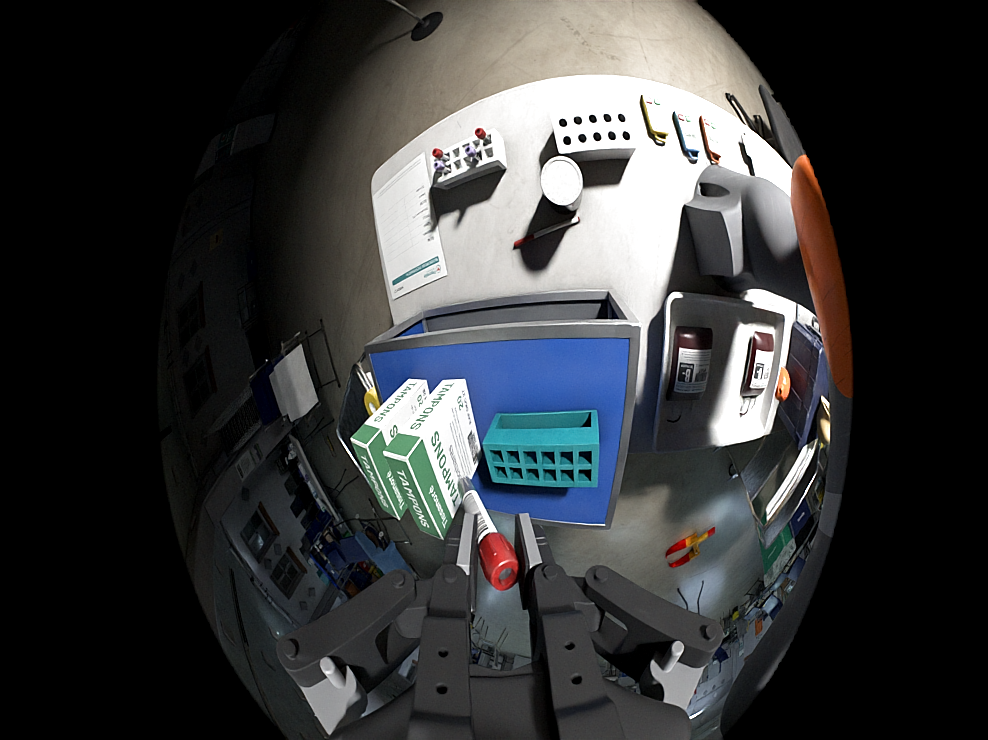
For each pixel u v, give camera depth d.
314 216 1.454
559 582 0.062
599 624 0.056
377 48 0.600
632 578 1.892
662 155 0.260
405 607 0.051
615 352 0.255
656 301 0.384
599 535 1.739
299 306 2.080
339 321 1.824
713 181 0.196
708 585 1.633
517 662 5.391
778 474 0.777
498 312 0.508
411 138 0.996
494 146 0.323
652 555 1.660
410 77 0.779
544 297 0.454
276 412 1.785
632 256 0.372
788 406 0.214
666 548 1.572
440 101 0.855
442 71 0.748
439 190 0.439
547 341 0.280
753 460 0.647
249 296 2.744
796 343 0.163
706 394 0.396
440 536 0.264
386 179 0.456
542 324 0.274
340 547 2.596
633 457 1.350
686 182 0.259
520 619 3.334
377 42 0.558
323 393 2.531
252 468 1.790
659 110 0.204
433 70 0.747
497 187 0.405
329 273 1.647
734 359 0.332
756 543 1.097
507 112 0.327
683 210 0.288
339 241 1.468
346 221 1.370
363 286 1.556
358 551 2.755
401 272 0.550
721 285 0.293
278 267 2.060
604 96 0.250
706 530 1.340
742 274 0.199
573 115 0.257
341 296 1.691
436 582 0.060
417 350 0.353
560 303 0.455
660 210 0.312
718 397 0.382
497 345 0.304
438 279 0.529
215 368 1.623
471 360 0.326
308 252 1.662
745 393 0.326
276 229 1.789
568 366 0.283
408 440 0.241
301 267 1.797
